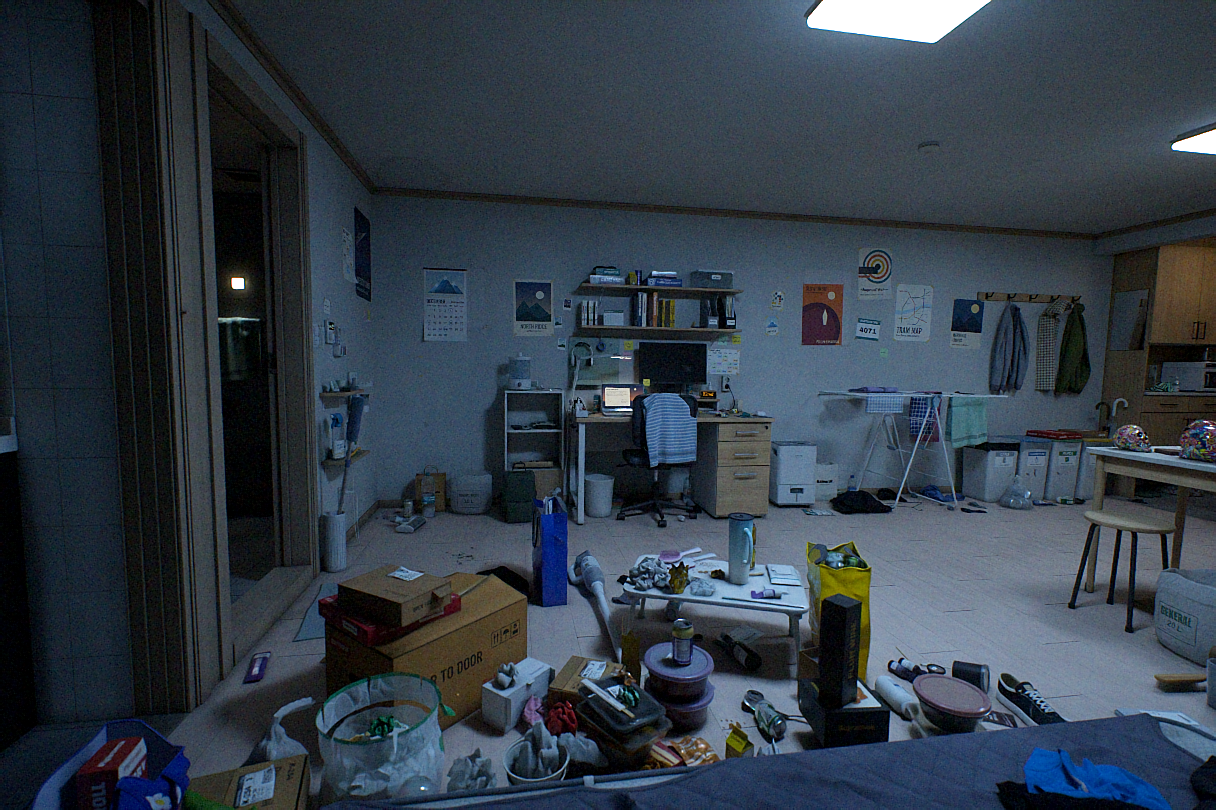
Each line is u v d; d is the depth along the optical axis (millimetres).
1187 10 1871
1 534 1545
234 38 2017
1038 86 2389
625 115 2733
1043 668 2071
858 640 1561
